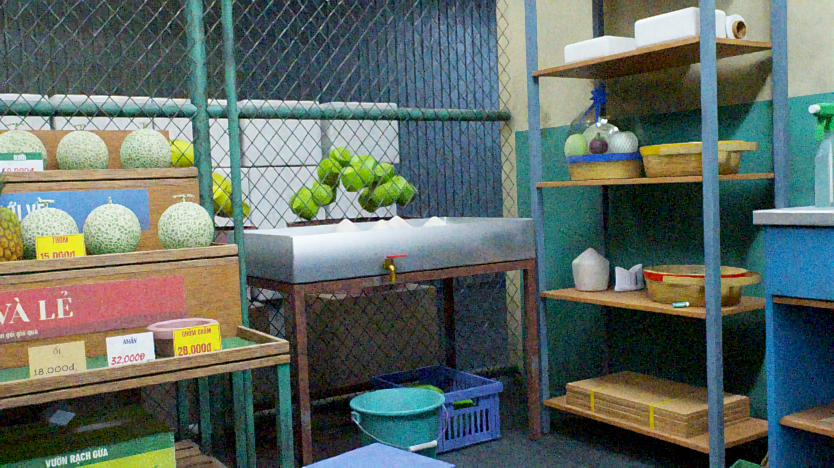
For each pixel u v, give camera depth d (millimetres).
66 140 2363
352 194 4463
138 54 5768
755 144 2341
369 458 1935
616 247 3053
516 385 3591
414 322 3489
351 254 2412
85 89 5574
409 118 3236
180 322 2099
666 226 2851
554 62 3270
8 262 1915
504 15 3510
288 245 2325
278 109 2932
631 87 2944
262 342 2071
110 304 2039
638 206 2951
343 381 3089
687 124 2749
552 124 3303
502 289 6865
